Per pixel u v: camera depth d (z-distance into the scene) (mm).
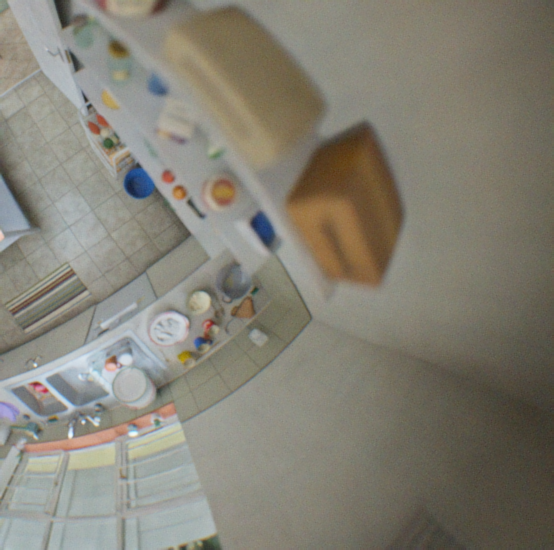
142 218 2125
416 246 157
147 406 840
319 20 227
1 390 925
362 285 201
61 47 1290
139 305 1275
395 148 195
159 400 854
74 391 1072
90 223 2110
